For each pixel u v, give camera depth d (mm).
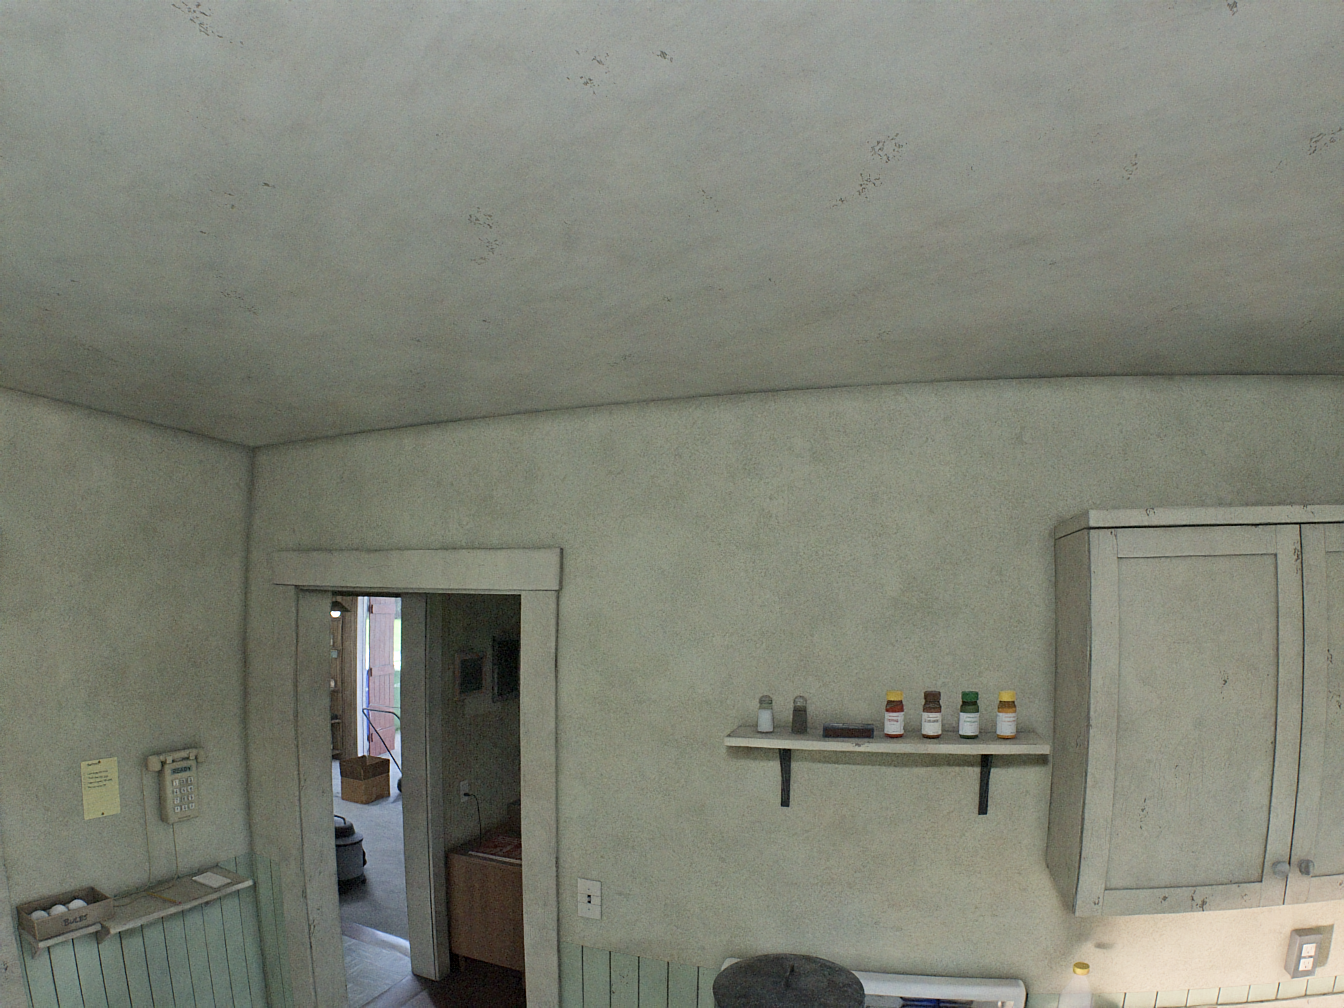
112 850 1733
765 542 1745
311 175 784
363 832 5432
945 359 1471
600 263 1077
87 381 1511
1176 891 1079
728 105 687
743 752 1714
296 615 2242
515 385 1732
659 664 1807
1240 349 1227
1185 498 1412
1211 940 1275
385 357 1496
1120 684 1172
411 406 1909
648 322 1325
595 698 1857
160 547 2010
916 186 821
